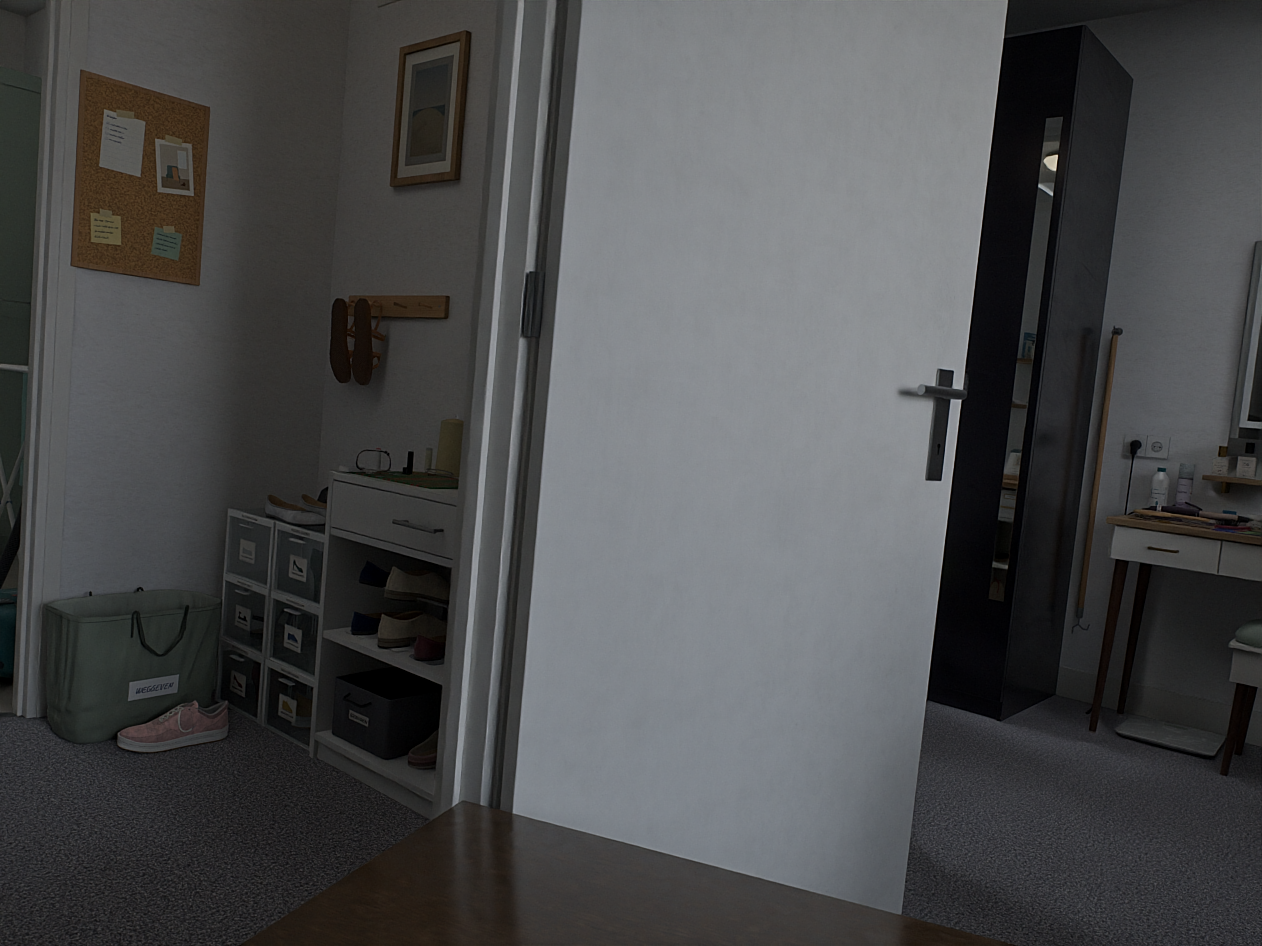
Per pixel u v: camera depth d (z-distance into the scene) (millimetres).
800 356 1608
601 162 1362
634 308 1419
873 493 1741
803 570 1667
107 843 2007
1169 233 3651
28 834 2014
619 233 1391
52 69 2533
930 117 1715
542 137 1386
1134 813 2701
